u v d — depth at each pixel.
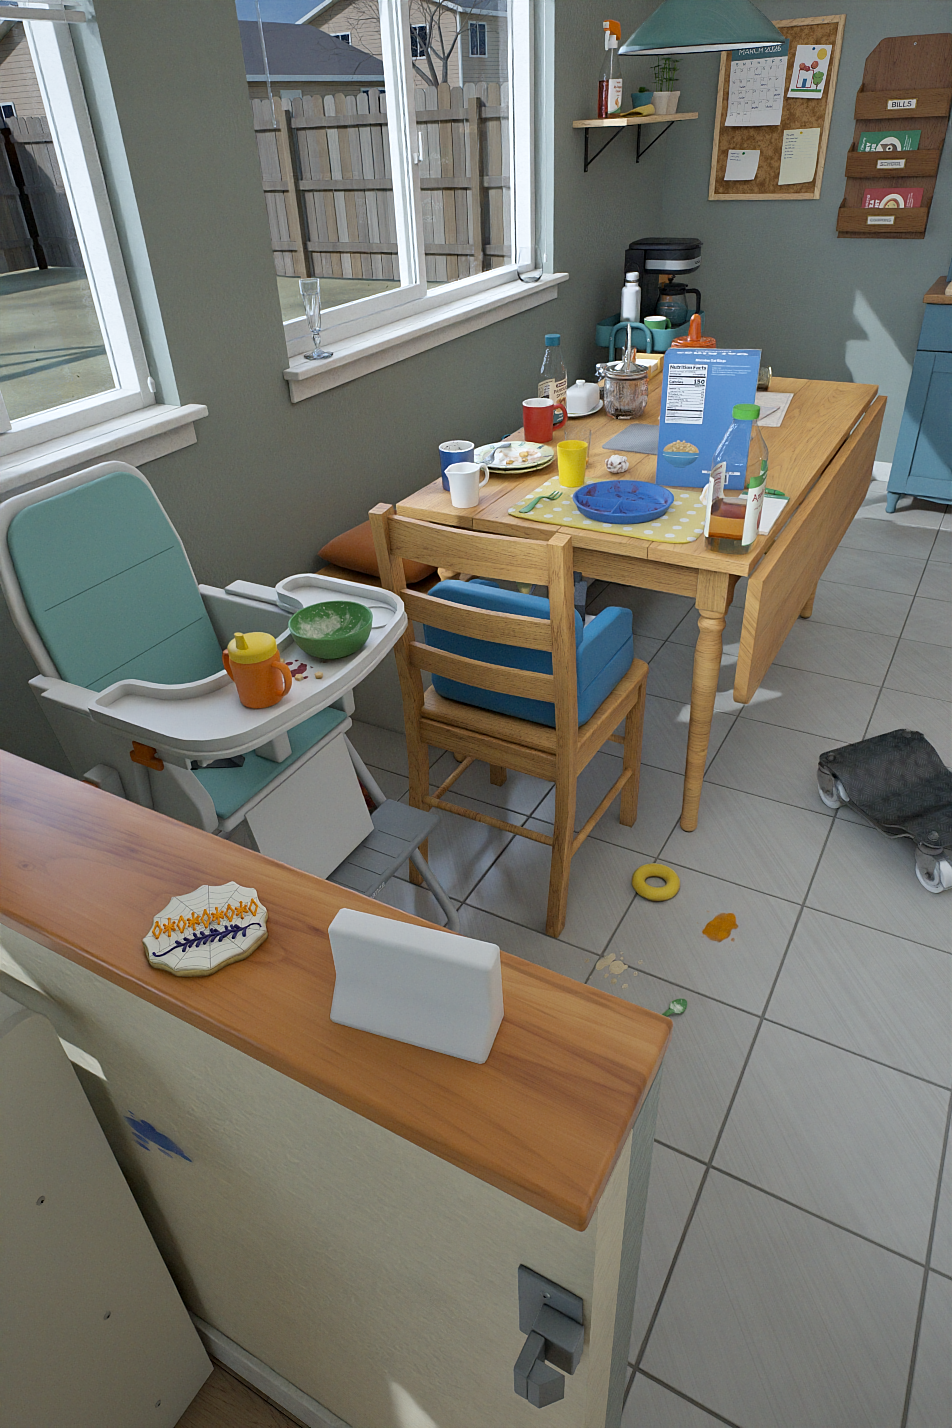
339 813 1.647
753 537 1.719
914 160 3.432
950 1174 1.479
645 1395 1.245
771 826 2.205
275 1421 1.240
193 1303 1.259
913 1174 1.482
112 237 1.795
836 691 2.688
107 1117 1.015
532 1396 0.645
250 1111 0.791
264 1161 0.836
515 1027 0.662
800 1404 1.228
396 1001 0.656
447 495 2.081
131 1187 1.114
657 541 1.805
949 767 2.366
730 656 2.886
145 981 0.715
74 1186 0.951
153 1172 1.034
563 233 3.273
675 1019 1.753
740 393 1.912
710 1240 1.410
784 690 2.706
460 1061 0.640
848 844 2.139
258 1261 1.004
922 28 3.289
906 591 3.202
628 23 3.315
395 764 2.487
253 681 1.276
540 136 3.068
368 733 2.619
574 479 2.063
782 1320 1.314
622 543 1.813
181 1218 1.072
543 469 2.200
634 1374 1.268
